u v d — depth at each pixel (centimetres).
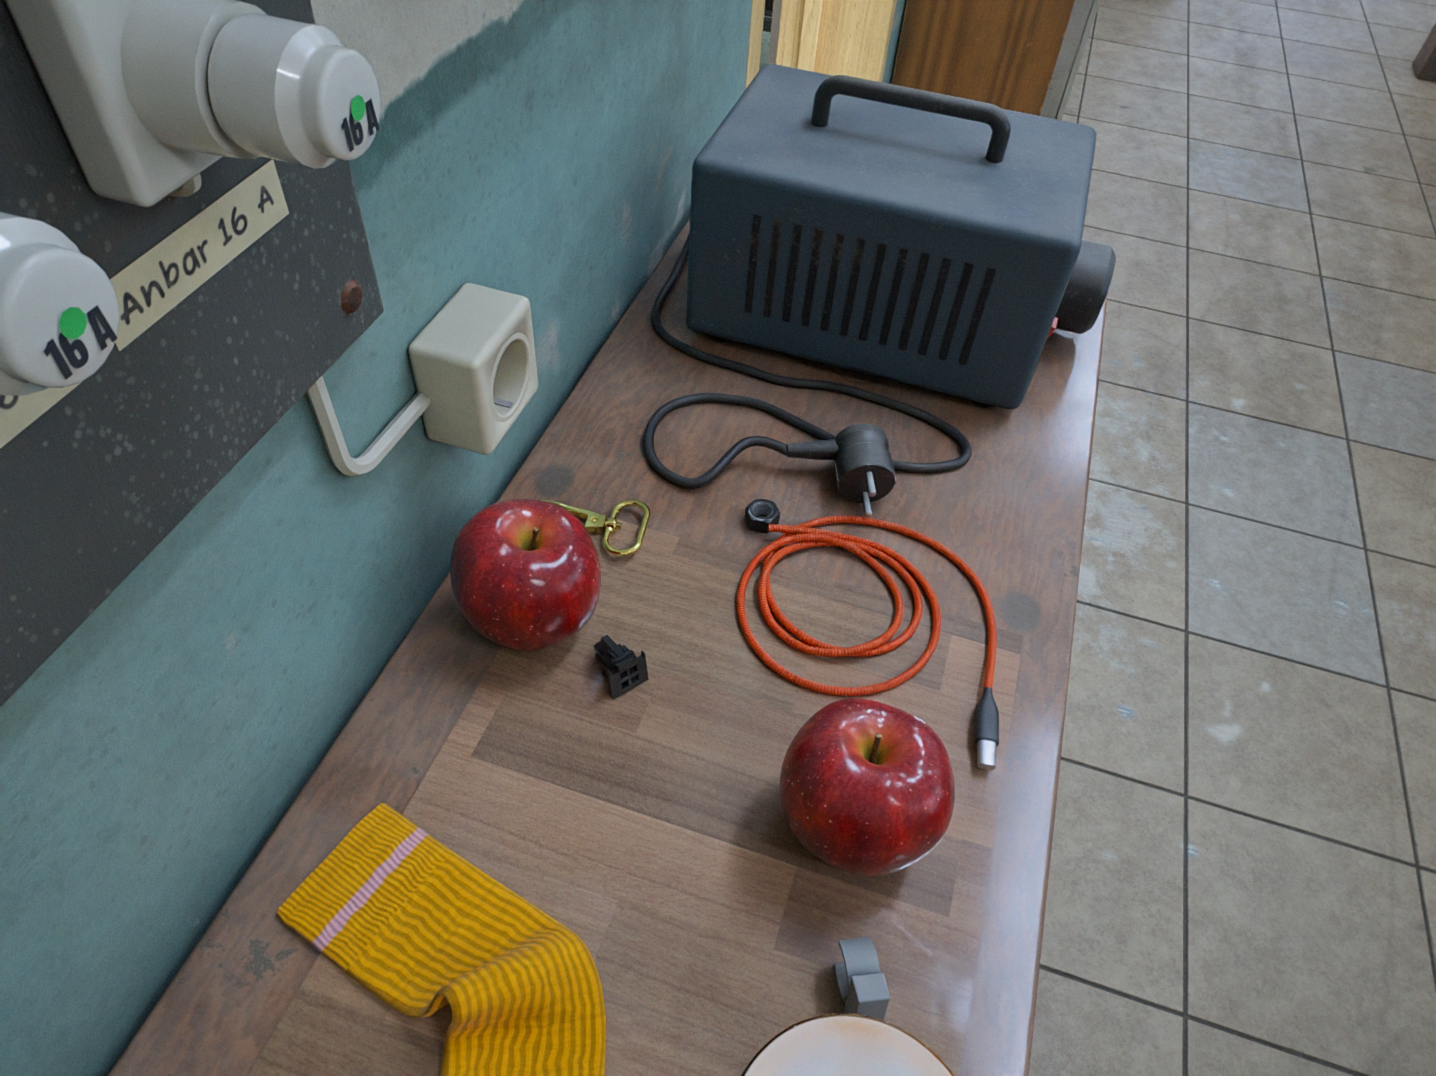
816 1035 31.6
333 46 24.3
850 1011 40.7
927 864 46.8
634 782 48.7
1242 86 325.6
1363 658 168.5
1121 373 217.9
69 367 18.9
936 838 42.5
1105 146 290.8
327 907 43.4
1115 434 204.0
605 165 64.9
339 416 43.2
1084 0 241.5
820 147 64.1
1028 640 56.2
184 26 23.8
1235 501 192.7
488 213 51.2
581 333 69.1
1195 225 263.1
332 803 47.2
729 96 88.6
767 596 56.5
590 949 43.2
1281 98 321.0
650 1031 41.2
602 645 52.6
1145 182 277.5
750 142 64.0
